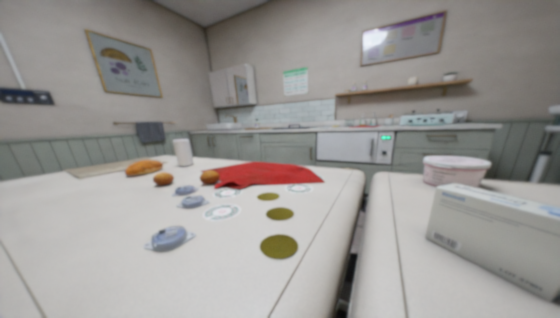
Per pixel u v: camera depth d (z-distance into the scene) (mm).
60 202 426
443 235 226
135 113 1923
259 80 2383
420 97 1675
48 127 1428
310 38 1957
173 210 361
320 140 1650
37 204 420
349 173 581
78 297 181
